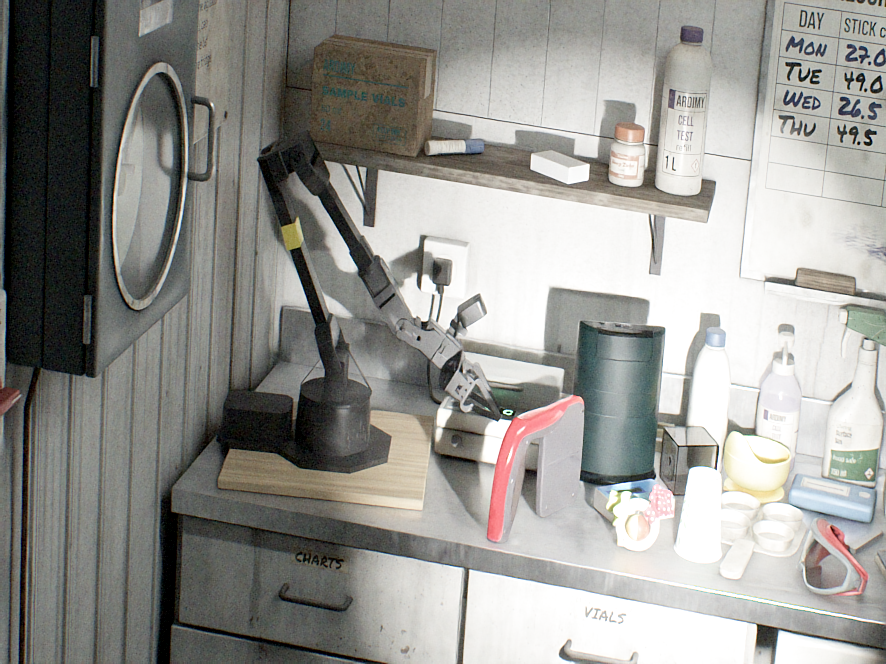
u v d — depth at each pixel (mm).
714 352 3259
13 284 2317
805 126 3310
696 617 2901
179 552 3043
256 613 3019
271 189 3054
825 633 2859
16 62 2261
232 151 3197
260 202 3381
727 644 2902
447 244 3436
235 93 3179
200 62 2953
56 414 2536
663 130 3237
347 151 3258
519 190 3222
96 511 2728
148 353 2880
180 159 2569
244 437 3123
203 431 3201
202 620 3037
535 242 3444
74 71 2251
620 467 3193
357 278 3512
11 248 2308
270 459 3090
